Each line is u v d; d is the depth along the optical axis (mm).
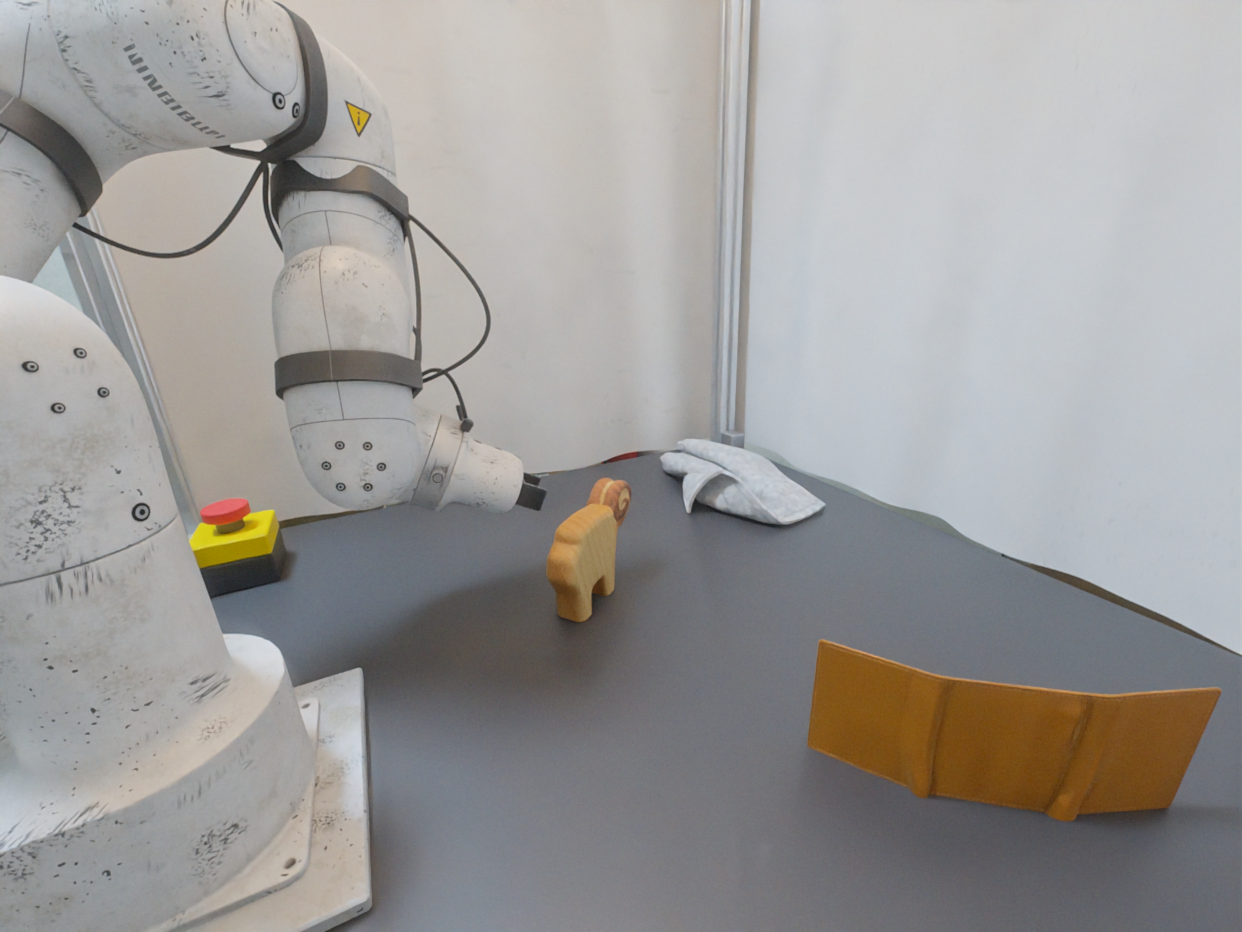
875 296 625
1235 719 335
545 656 416
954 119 507
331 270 315
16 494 189
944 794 295
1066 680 372
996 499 531
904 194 573
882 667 286
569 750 333
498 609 477
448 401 720
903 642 415
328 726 345
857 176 608
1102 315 431
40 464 191
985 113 487
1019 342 489
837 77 606
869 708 298
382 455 343
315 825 282
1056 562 501
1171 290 398
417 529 637
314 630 458
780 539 579
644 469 799
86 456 202
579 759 326
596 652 418
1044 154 452
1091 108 413
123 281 537
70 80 263
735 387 864
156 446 237
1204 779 298
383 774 322
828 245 657
